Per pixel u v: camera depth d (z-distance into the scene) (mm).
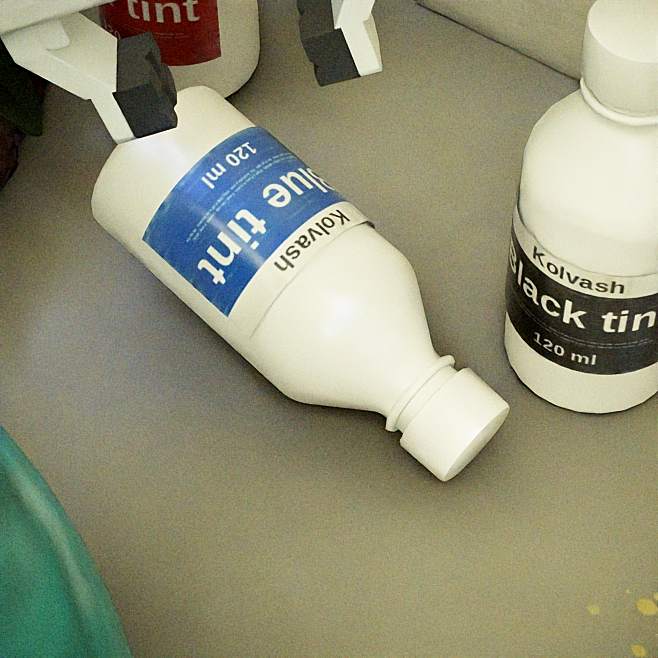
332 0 386
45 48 378
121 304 516
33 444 486
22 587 254
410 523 468
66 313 514
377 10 593
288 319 458
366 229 472
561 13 576
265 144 477
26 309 516
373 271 460
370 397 466
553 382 481
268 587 457
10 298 518
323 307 455
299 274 458
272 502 473
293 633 449
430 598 454
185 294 477
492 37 605
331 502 473
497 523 468
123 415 492
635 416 488
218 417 491
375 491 475
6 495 266
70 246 530
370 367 460
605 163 423
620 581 456
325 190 474
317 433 487
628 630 447
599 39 402
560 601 453
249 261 460
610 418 488
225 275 462
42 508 278
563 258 442
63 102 568
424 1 615
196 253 465
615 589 455
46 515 278
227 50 551
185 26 534
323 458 482
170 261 471
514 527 467
